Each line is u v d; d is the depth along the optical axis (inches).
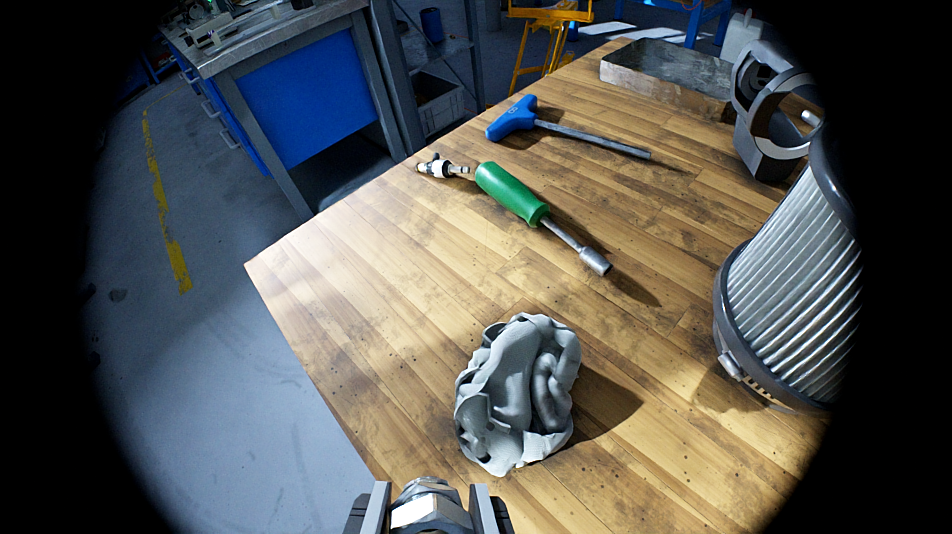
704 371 9.27
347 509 36.73
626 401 9.13
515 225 13.63
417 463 8.88
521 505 7.98
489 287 12.00
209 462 41.23
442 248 13.39
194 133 105.80
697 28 77.88
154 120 124.55
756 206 12.65
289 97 46.02
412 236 14.00
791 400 6.89
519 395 8.28
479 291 11.95
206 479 39.85
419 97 73.65
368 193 16.10
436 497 4.77
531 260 12.48
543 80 20.83
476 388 8.61
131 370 51.51
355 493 37.72
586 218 13.37
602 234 12.78
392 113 56.28
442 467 8.75
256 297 57.71
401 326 11.50
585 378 9.68
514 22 125.00
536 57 101.84
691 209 12.97
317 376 10.77
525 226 13.53
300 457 40.83
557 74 21.15
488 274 12.34
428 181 16.07
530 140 17.01
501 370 8.68
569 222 13.36
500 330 9.91
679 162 14.72
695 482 7.65
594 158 15.55
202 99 126.11
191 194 81.86
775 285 6.83
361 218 15.08
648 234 12.50
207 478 39.92
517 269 12.31
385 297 12.31
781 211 6.93
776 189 13.06
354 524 4.49
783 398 7.05
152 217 78.80
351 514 4.71
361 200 15.85
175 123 115.95
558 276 11.90
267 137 46.93
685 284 11.04
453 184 15.68
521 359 8.99
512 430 8.01
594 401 9.26
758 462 7.59
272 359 49.90
